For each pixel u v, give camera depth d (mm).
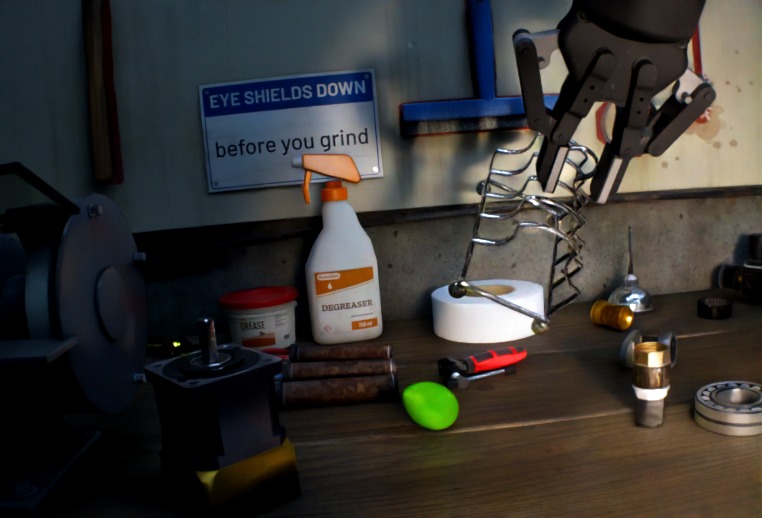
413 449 567
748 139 982
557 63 955
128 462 571
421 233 1013
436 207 1007
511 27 944
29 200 965
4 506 460
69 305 441
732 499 419
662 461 493
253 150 960
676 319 885
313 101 951
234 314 892
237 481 457
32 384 477
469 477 507
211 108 948
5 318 484
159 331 1028
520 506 455
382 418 643
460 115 943
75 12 917
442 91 958
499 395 676
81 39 925
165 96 946
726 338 777
